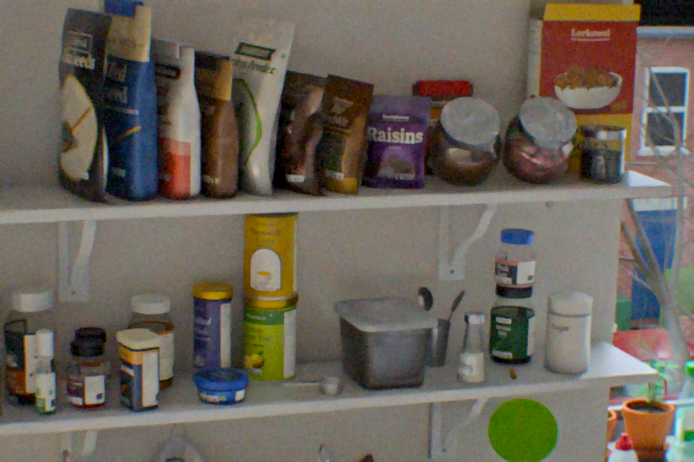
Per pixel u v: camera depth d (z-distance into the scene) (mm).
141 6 2292
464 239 2605
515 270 2613
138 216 2300
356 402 2468
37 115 2424
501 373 2611
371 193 2435
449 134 2444
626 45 2644
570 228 2754
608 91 2650
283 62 2346
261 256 2482
